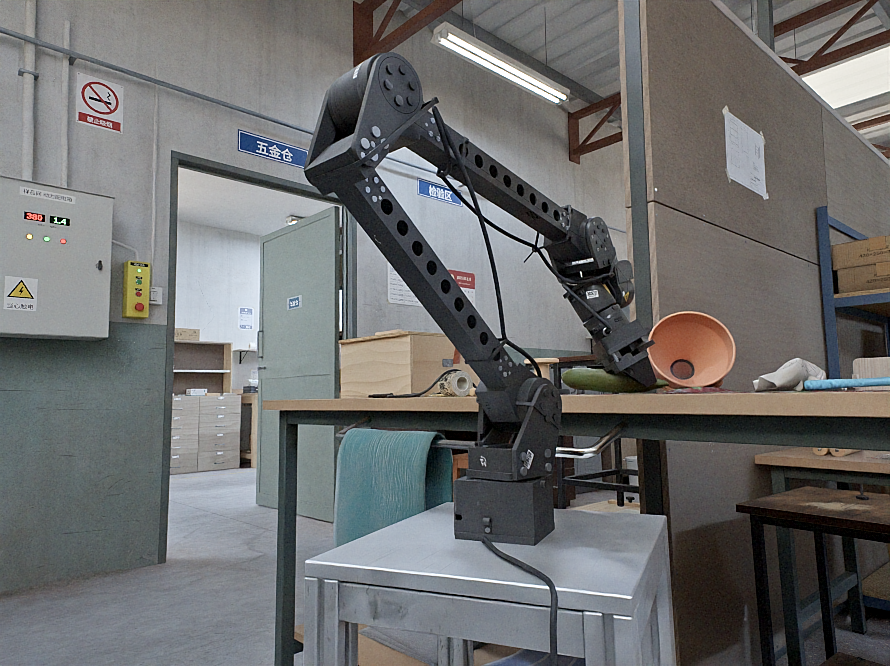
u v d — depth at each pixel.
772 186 2.115
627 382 0.879
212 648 2.033
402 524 0.791
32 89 2.868
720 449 1.675
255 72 3.689
